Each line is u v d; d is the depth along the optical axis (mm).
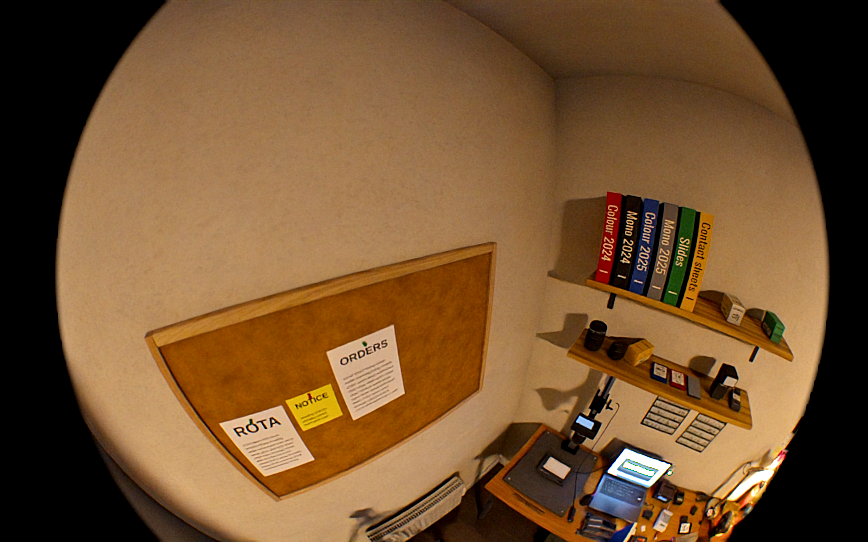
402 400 557
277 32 173
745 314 319
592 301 849
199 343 224
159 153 126
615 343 687
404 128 392
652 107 461
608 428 828
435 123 432
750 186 242
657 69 344
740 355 328
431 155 450
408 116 389
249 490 290
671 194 519
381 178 395
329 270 376
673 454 520
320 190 330
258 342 298
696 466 384
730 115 211
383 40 295
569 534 480
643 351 611
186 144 158
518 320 907
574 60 511
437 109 424
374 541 575
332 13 211
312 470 406
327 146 314
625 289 568
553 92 717
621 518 444
